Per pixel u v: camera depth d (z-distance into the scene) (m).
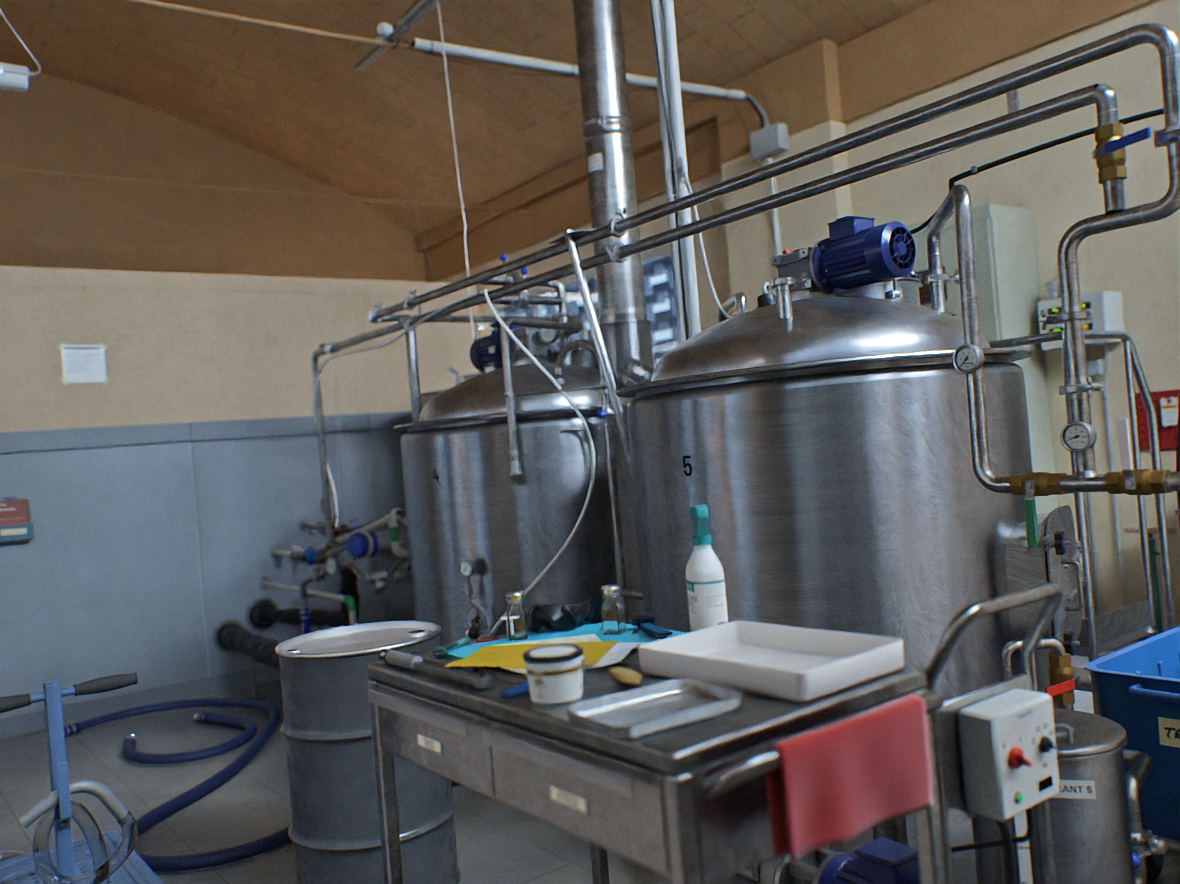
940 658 1.596
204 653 5.768
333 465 6.293
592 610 2.136
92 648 5.425
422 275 11.381
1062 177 5.543
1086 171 5.438
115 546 5.520
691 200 2.998
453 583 3.844
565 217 9.190
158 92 9.357
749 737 1.296
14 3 7.976
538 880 2.883
